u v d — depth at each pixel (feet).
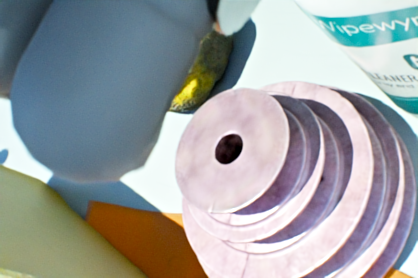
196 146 0.885
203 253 0.943
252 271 0.888
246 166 0.828
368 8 0.664
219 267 0.919
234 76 1.189
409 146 0.951
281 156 0.805
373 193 0.882
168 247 1.135
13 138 1.512
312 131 0.858
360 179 0.854
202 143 0.882
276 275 0.866
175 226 1.141
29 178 1.339
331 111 0.917
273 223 0.837
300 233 0.862
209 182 0.850
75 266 0.986
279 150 0.810
